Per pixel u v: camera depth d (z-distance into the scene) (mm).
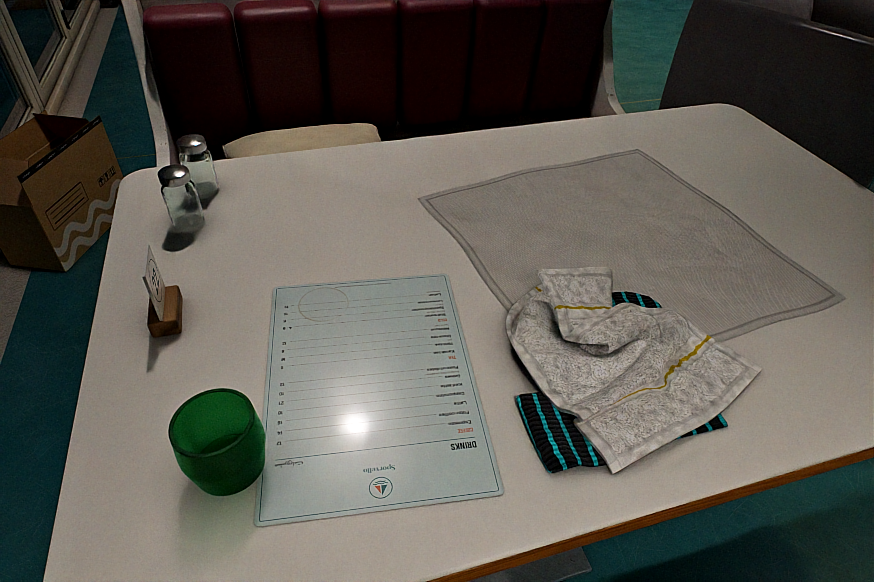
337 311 661
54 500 1259
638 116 1068
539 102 1650
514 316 644
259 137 1312
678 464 527
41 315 1674
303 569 449
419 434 541
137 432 536
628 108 2841
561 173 905
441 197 844
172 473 506
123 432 535
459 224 795
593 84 1659
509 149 960
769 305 690
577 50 1559
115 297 669
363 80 1444
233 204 817
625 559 1199
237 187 850
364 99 1483
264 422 546
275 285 693
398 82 1506
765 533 1250
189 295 675
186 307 660
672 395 576
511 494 500
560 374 576
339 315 656
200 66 1308
